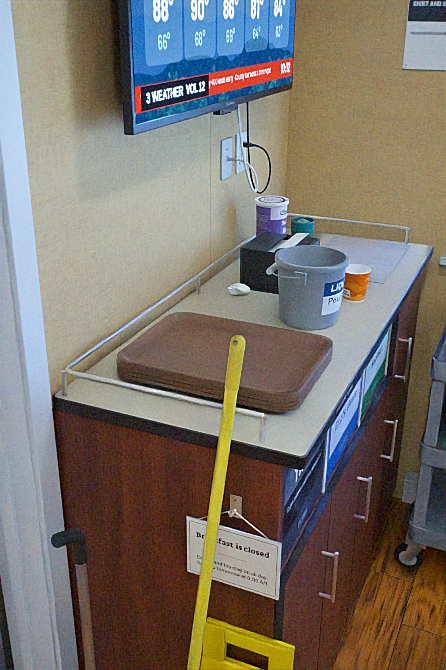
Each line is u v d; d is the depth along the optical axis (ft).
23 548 5.325
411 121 7.921
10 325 4.539
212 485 4.505
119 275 5.584
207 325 5.776
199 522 4.808
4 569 5.513
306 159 8.548
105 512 5.225
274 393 4.685
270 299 6.661
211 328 5.744
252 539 4.677
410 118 7.914
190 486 4.803
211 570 4.568
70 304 5.050
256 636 5.040
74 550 4.611
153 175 5.796
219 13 5.626
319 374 5.145
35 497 5.068
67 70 4.572
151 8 4.722
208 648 5.185
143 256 5.876
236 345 4.385
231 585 4.993
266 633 5.031
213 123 6.637
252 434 4.578
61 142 4.643
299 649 5.617
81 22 4.617
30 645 5.686
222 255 7.364
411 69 7.725
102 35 4.846
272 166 8.239
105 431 4.925
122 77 4.667
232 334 5.651
